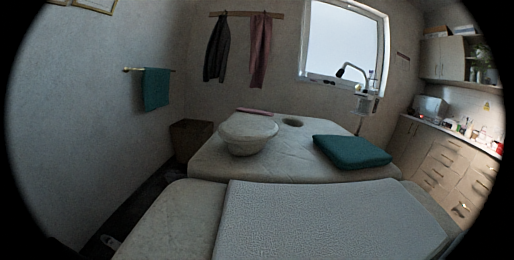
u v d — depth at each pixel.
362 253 0.072
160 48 0.779
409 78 1.022
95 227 0.244
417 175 0.735
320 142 0.397
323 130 0.603
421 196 0.141
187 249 0.092
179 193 0.187
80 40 0.212
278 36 1.061
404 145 1.033
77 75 0.268
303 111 1.295
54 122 0.189
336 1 0.889
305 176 0.271
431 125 0.687
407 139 1.003
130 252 0.057
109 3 0.229
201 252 0.092
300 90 1.227
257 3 0.939
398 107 1.173
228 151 0.352
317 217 0.150
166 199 0.166
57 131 0.203
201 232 0.123
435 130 0.638
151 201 0.683
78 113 0.312
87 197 0.290
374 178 0.254
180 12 0.794
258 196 0.195
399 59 0.961
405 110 1.172
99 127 0.442
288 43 1.079
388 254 0.052
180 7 0.758
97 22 0.243
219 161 0.303
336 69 1.212
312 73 1.231
